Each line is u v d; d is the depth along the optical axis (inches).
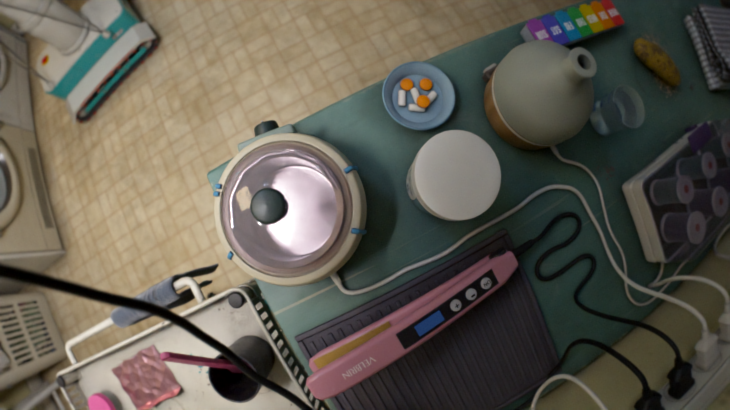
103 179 50.09
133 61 48.88
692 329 12.70
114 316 17.36
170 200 49.64
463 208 13.00
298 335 16.31
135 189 49.86
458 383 16.10
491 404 16.00
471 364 16.13
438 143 13.12
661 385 11.29
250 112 49.89
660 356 13.03
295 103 49.79
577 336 16.18
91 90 45.42
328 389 13.30
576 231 16.26
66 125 50.75
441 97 16.56
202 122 50.01
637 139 16.52
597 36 16.82
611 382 14.13
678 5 16.81
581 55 10.76
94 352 48.96
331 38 50.10
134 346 19.21
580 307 15.34
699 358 9.16
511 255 15.16
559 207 16.49
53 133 50.79
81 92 45.48
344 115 16.89
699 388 8.30
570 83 11.58
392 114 16.05
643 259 16.24
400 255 16.58
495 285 14.79
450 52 16.93
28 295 45.24
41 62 41.64
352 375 13.50
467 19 49.83
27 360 43.93
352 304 16.53
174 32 50.83
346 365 13.51
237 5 50.74
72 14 37.08
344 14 50.23
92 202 49.99
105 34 40.65
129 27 45.48
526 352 16.04
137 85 50.60
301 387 17.17
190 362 13.06
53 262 49.32
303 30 50.26
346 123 16.88
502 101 14.03
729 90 16.46
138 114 50.36
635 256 16.27
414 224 16.62
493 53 16.88
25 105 48.77
